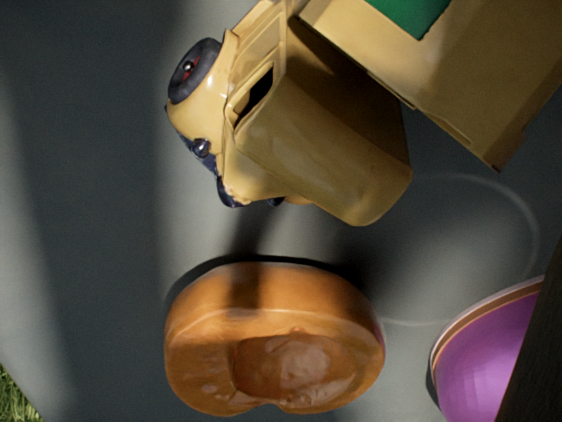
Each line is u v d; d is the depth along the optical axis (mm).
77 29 196
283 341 249
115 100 210
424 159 222
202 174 226
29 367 286
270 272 229
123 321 268
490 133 143
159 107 211
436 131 216
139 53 200
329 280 231
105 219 238
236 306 220
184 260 249
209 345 230
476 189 229
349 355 238
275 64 164
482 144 143
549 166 224
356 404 299
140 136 218
